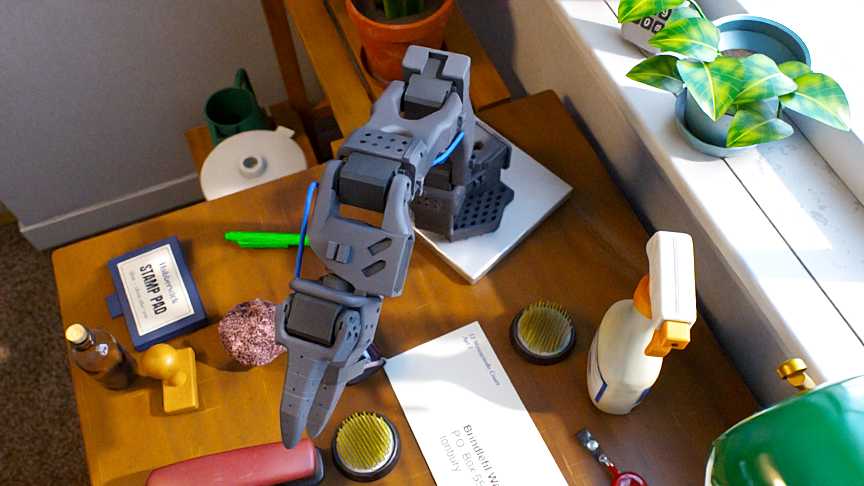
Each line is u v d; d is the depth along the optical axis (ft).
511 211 2.588
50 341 5.196
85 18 4.133
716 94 1.685
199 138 4.869
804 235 1.997
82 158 4.976
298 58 4.943
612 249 2.559
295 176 2.756
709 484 1.252
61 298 2.538
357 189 1.472
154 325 2.416
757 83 1.696
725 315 2.420
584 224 2.612
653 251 1.777
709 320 2.530
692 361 2.351
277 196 2.715
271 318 2.283
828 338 1.852
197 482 2.028
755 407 2.273
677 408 2.279
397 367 2.368
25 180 4.953
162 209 5.641
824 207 2.037
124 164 5.163
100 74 4.475
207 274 2.565
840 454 1.118
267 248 2.608
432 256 2.570
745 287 1.986
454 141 1.861
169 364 2.159
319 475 2.190
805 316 1.883
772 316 1.913
